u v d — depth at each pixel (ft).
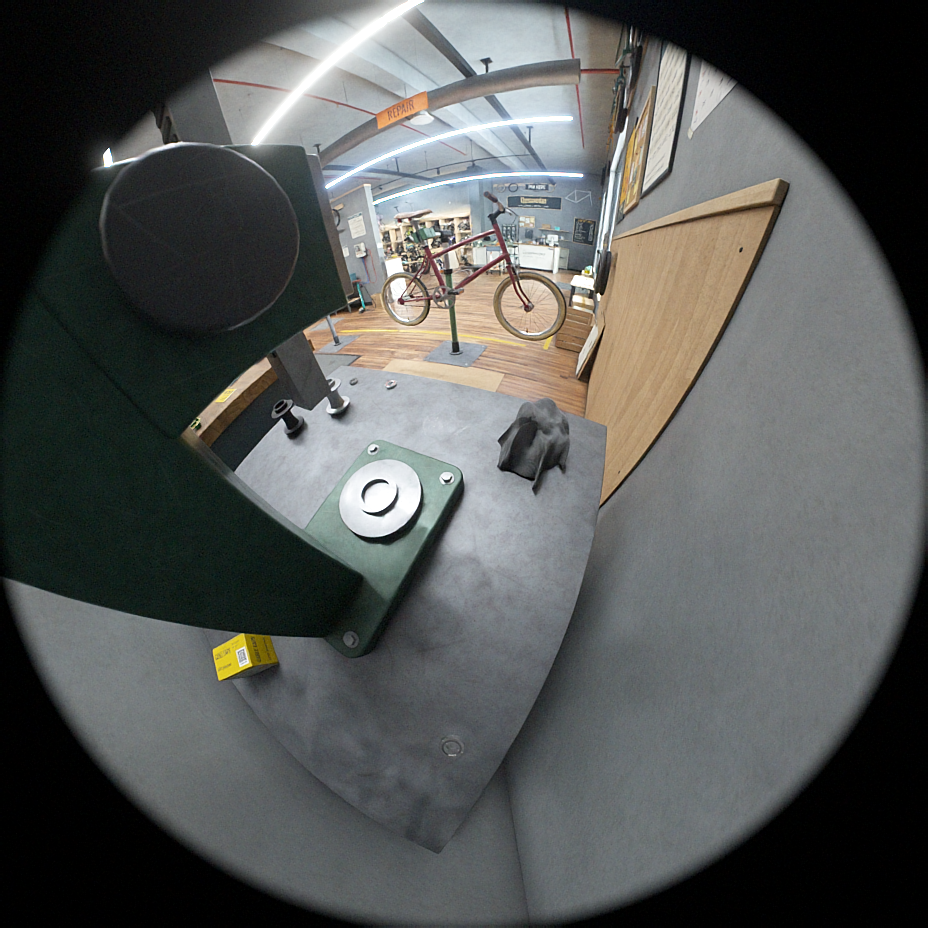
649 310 1.501
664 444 1.087
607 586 1.215
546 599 0.775
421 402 1.498
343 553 0.838
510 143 7.669
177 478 0.187
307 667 0.615
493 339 7.552
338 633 0.646
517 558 0.886
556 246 16.497
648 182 1.100
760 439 0.369
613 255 3.476
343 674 0.616
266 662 0.547
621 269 2.885
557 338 6.815
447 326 8.614
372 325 9.865
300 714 0.479
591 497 1.012
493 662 0.651
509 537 0.942
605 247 4.019
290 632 0.458
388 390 1.621
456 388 1.561
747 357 0.422
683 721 0.233
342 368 1.949
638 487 1.323
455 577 0.860
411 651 0.688
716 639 0.309
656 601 0.680
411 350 7.461
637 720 0.370
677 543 0.709
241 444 1.611
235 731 0.310
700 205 0.430
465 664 0.653
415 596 0.821
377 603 0.721
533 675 0.603
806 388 0.195
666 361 1.139
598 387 3.941
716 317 0.565
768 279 0.243
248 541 0.329
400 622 0.758
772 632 0.165
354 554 0.835
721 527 0.479
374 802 0.276
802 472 0.208
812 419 0.183
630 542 1.169
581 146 6.458
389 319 10.101
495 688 0.588
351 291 0.366
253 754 0.271
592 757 0.389
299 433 1.449
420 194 17.354
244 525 0.317
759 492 0.346
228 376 0.225
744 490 0.412
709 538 0.523
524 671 0.617
